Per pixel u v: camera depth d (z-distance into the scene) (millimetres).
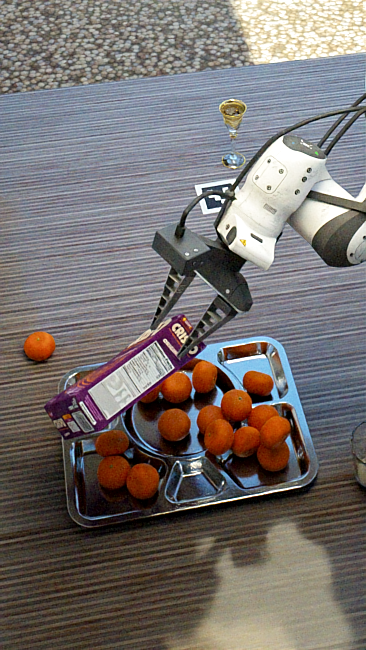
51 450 1694
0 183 2194
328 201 1509
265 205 1486
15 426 1731
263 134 2309
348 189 2167
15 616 1488
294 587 1515
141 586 1518
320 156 1498
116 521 1572
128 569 1538
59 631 1471
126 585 1520
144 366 1518
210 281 1522
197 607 1494
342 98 2406
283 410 1734
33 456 1686
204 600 1501
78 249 2043
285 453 1646
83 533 1583
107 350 1850
